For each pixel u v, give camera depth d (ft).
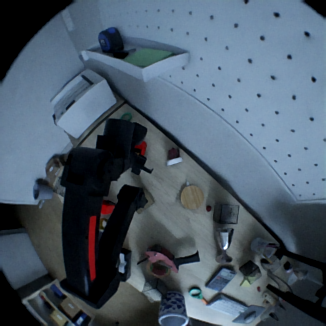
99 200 0.476
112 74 1.346
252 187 1.275
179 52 0.456
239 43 0.263
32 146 1.773
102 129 1.639
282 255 1.553
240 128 0.692
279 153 0.586
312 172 0.450
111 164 0.501
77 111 1.245
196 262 1.435
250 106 0.512
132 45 0.522
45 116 1.769
